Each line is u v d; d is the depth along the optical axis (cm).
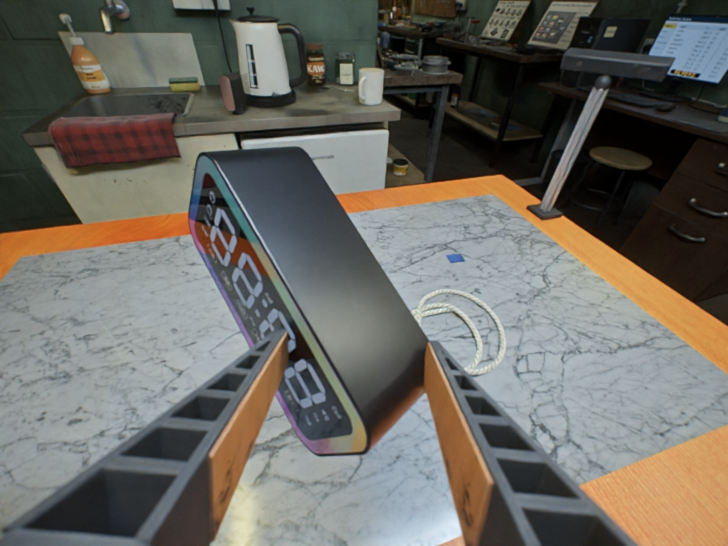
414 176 208.1
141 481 6.4
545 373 44.7
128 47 107.1
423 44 348.9
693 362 46.8
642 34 194.3
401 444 37.1
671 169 189.8
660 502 33.5
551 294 56.9
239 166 13.9
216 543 30.0
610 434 38.6
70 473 34.1
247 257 14.1
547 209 78.0
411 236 69.9
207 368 44.0
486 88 344.8
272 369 11.5
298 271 12.9
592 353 47.5
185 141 87.7
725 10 169.3
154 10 104.3
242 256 14.4
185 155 89.9
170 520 5.6
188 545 6.4
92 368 43.6
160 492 6.4
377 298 14.3
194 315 51.2
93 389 41.3
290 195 14.6
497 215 77.7
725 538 31.5
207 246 17.3
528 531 5.8
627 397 42.3
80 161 80.9
